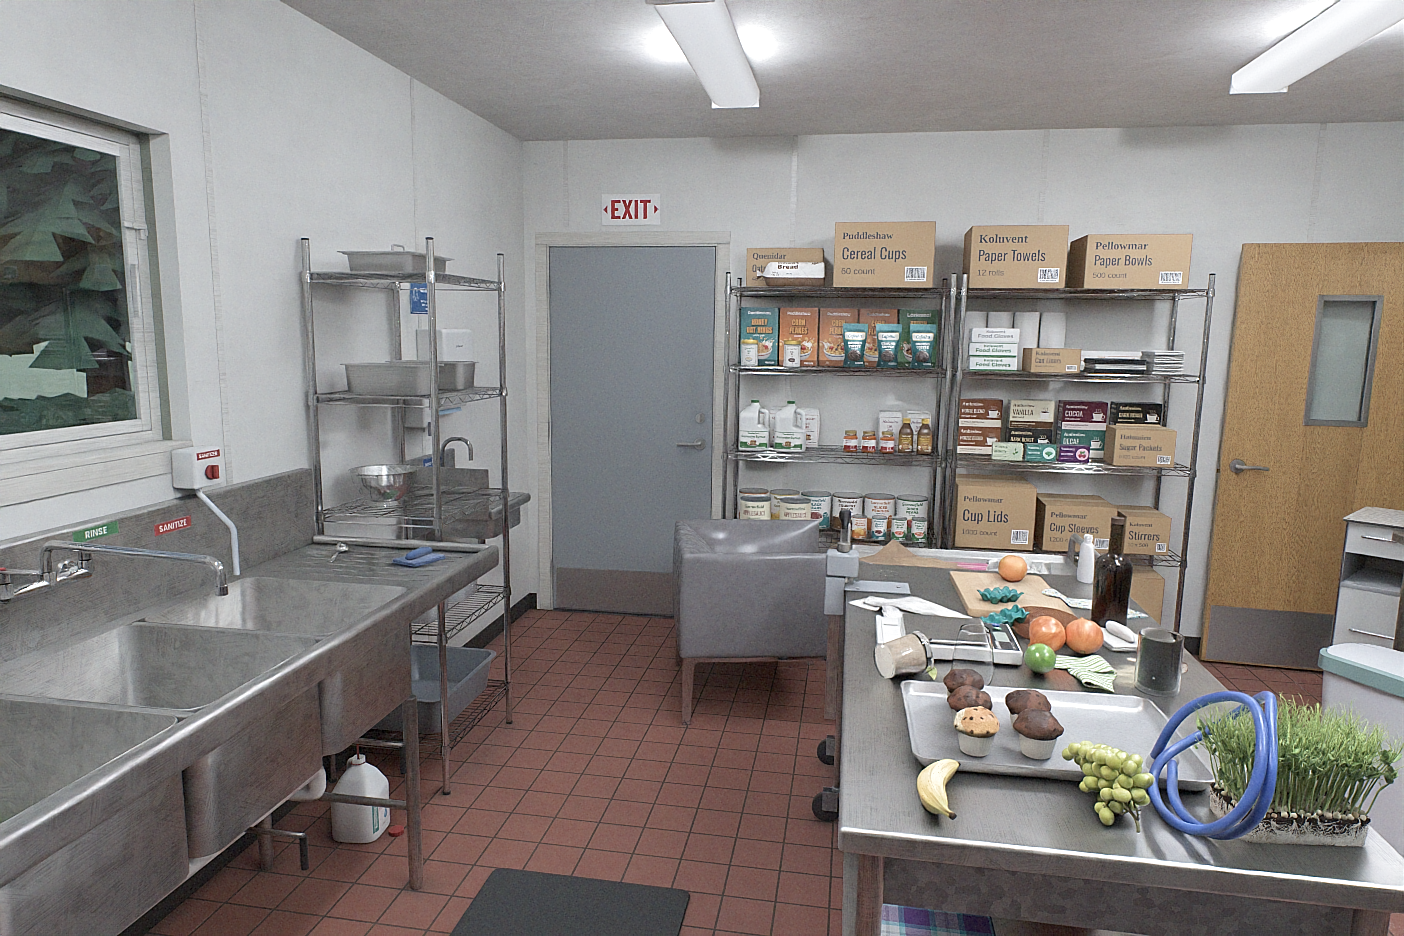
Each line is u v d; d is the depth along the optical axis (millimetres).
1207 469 4464
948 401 4174
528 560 5163
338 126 3119
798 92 3755
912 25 2922
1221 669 4402
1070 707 1686
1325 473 4237
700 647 3626
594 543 5085
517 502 3880
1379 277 4068
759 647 3643
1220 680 4260
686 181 4695
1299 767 1226
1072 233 4410
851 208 4572
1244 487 4329
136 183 2373
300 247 2934
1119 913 1322
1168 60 3251
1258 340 4222
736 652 3640
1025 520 4234
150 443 2410
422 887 2599
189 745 1543
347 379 3032
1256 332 4220
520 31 3035
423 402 3628
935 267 4544
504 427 3492
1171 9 2747
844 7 2769
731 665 4363
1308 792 1254
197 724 1566
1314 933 1277
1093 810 1322
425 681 3643
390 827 2883
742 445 4473
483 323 4403
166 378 2470
